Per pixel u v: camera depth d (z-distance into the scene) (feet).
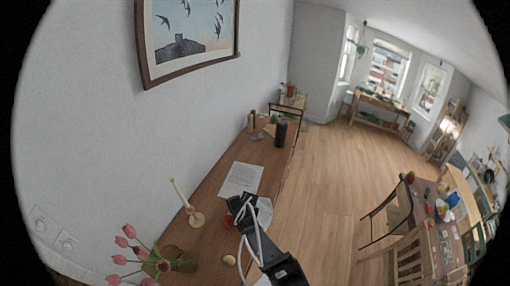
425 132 7.248
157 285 1.591
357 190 5.808
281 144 3.802
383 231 4.043
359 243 3.871
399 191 2.969
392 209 3.375
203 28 1.765
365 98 8.818
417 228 1.676
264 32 3.961
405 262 1.892
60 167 0.445
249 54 3.523
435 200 2.359
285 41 6.707
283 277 0.872
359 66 9.169
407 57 6.999
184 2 1.229
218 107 2.928
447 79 4.402
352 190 5.824
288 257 0.987
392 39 6.768
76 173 0.621
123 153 1.187
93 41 0.522
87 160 0.751
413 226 2.072
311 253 3.820
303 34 7.440
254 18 3.095
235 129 3.987
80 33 0.358
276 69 6.417
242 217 1.642
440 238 1.390
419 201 2.495
